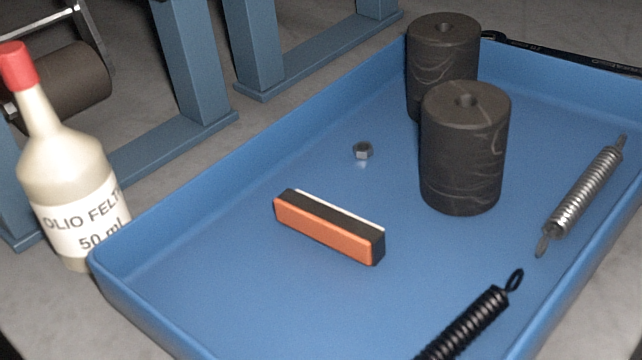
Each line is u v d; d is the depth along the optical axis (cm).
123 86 43.7
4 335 27.9
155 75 44.5
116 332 27.1
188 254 30.0
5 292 29.6
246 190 33.1
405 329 25.5
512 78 38.1
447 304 26.3
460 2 49.1
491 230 29.3
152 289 28.4
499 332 25.0
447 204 29.7
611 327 25.0
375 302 26.7
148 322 25.0
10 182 29.9
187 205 30.3
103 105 42.0
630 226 29.1
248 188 33.1
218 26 49.8
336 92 36.1
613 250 28.1
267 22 38.1
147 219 28.6
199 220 31.3
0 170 29.3
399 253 28.7
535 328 21.9
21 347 27.0
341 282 27.7
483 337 24.8
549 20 45.4
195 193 30.4
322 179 33.4
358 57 43.9
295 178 33.7
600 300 26.1
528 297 26.2
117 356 26.1
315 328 25.9
